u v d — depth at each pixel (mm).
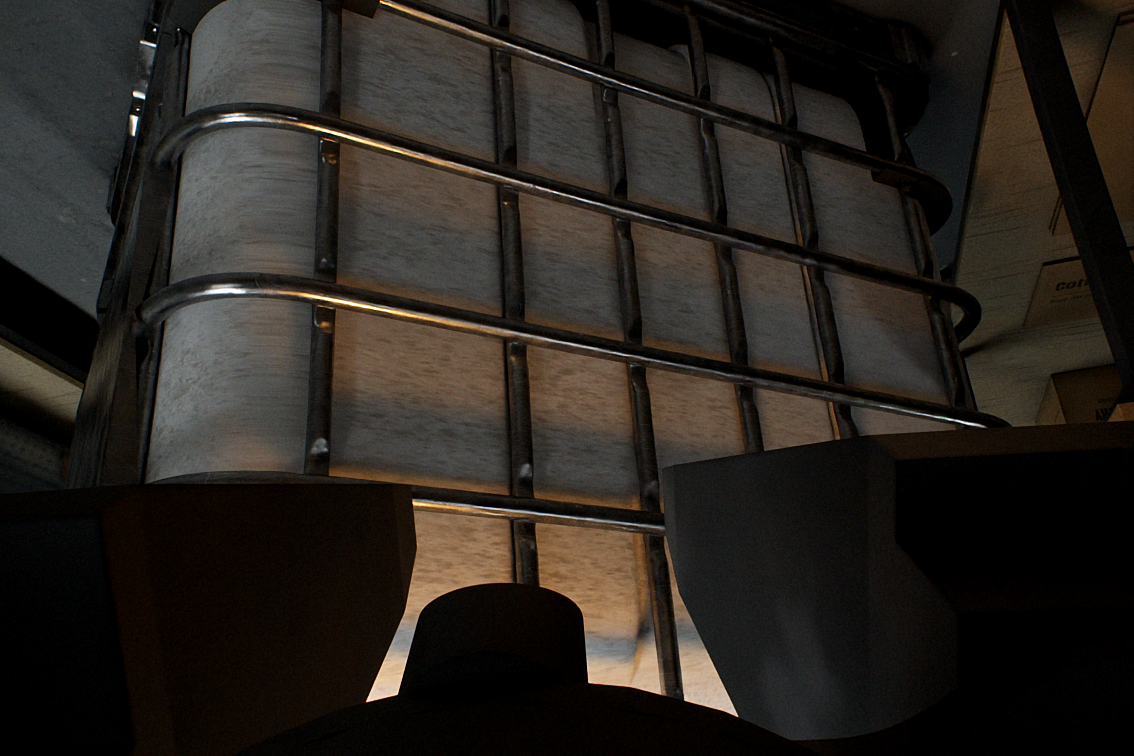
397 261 1128
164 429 1021
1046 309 2268
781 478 95
